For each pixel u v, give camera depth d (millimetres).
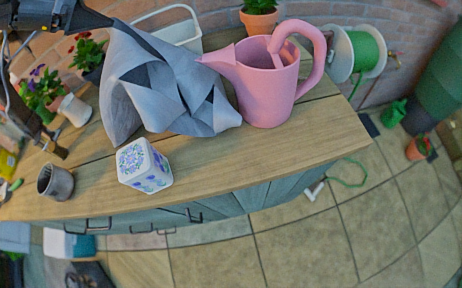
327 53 558
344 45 482
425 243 682
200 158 328
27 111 296
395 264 703
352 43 483
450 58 486
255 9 413
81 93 544
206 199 428
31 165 416
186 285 902
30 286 789
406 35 626
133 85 179
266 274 887
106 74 195
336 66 575
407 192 918
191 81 275
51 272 922
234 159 317
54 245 769
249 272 908
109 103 222
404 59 813
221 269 938
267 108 281
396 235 802
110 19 190
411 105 1023
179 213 567
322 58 238
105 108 231
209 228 1080
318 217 1004
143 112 189
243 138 335
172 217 597
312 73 278
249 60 309
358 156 1144
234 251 987
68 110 368
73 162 377
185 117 321
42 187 274
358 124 311
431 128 925
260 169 301
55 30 135
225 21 545
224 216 874
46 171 292
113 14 403
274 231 1013
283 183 471
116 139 322
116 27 210
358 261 801
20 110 263
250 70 226
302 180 511
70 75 520
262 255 951
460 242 516
